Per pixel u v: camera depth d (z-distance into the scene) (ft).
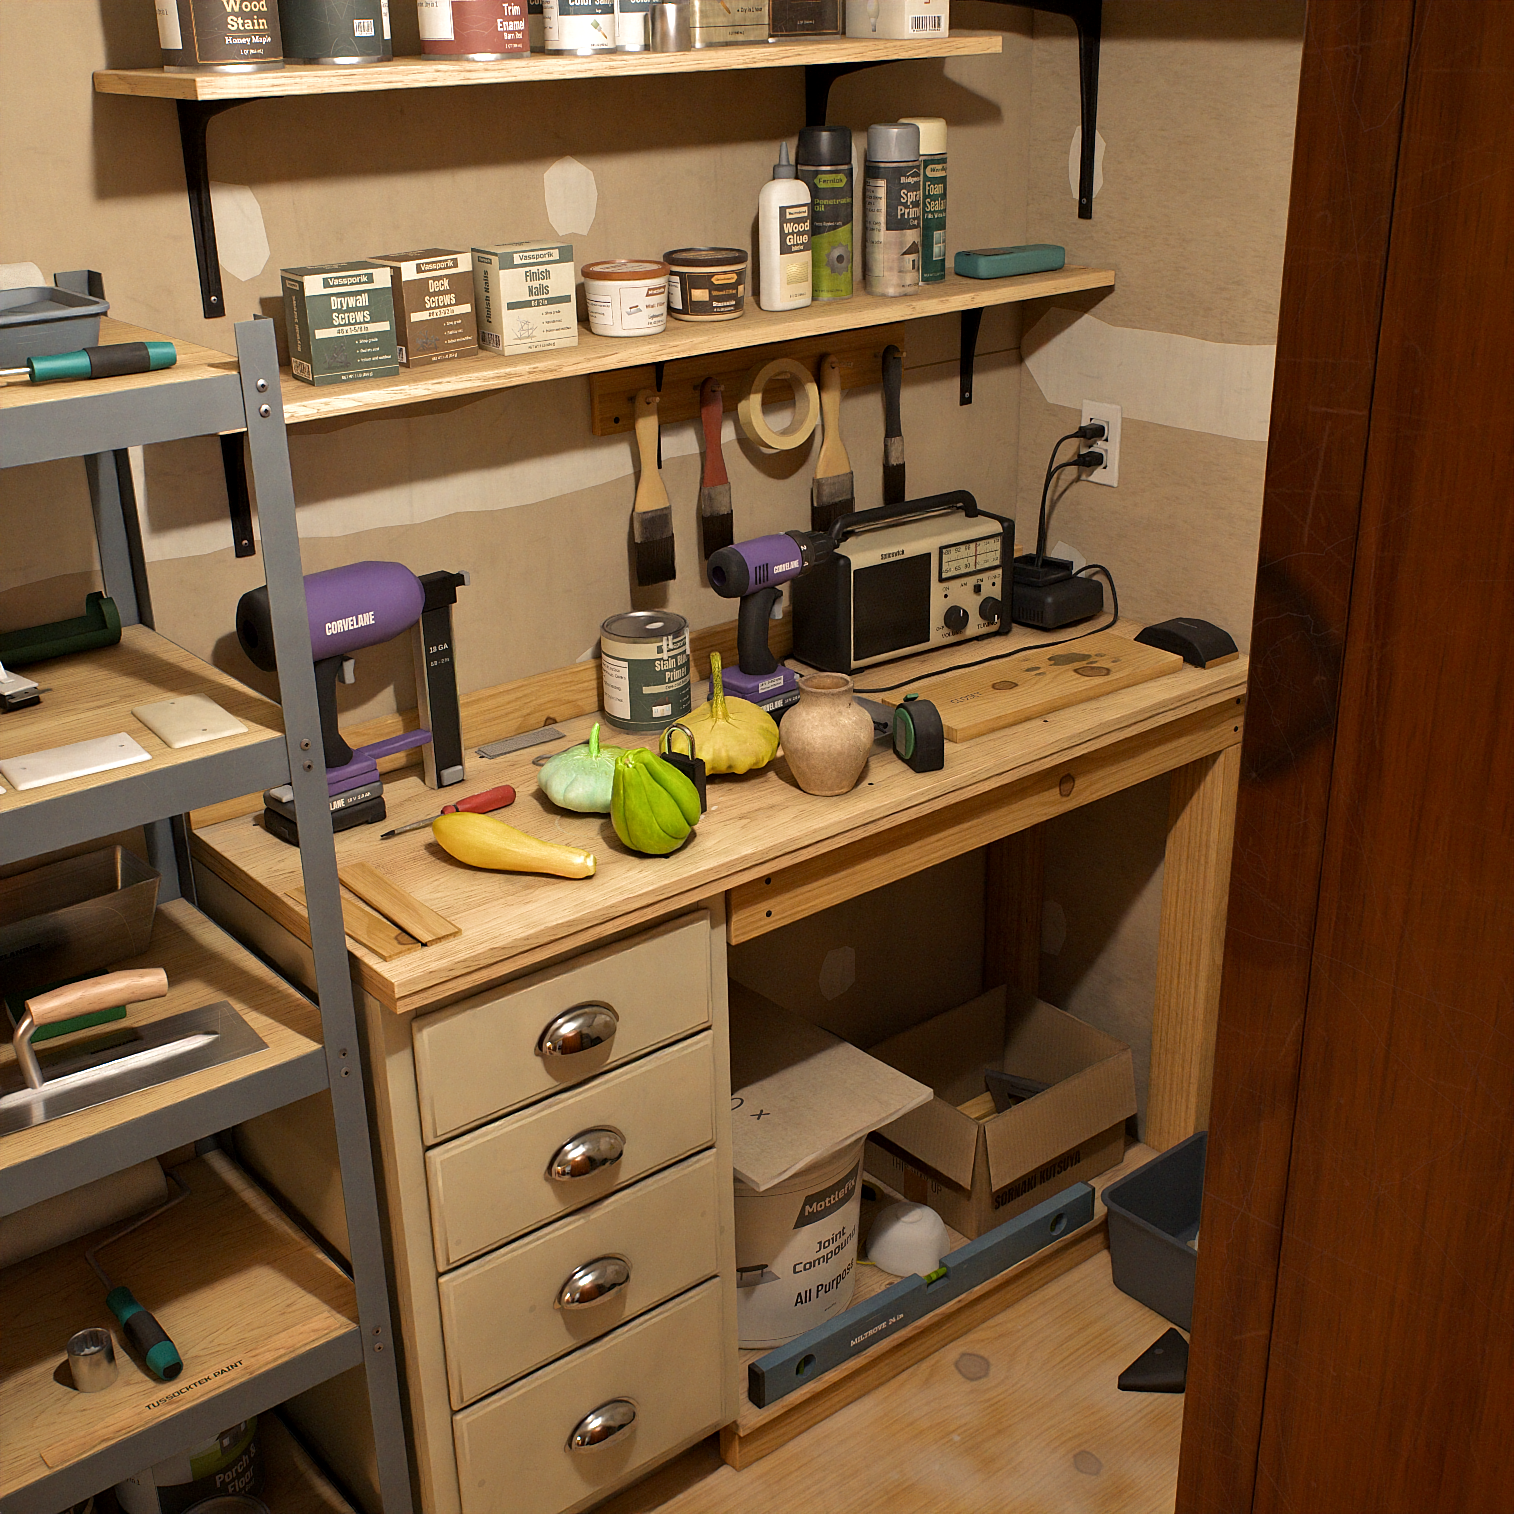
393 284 6.361
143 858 6.737
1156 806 8.922
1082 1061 9.281
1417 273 0.928
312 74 5.503
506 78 5.901
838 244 7.513
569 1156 6.432
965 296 7.666
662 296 6.909
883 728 7.515
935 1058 9.385
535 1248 6.515
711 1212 7.040
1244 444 7.987
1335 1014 1.090
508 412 7.157
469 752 7.391
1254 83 7.496
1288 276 0.986
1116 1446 7.840
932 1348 8.366
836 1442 7.894
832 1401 8.009
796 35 7.038
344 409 6.059
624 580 7.747
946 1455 7.812
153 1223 6.839
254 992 6.198
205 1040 5.915
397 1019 5.906
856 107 7.797
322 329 6.131
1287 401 1.006
